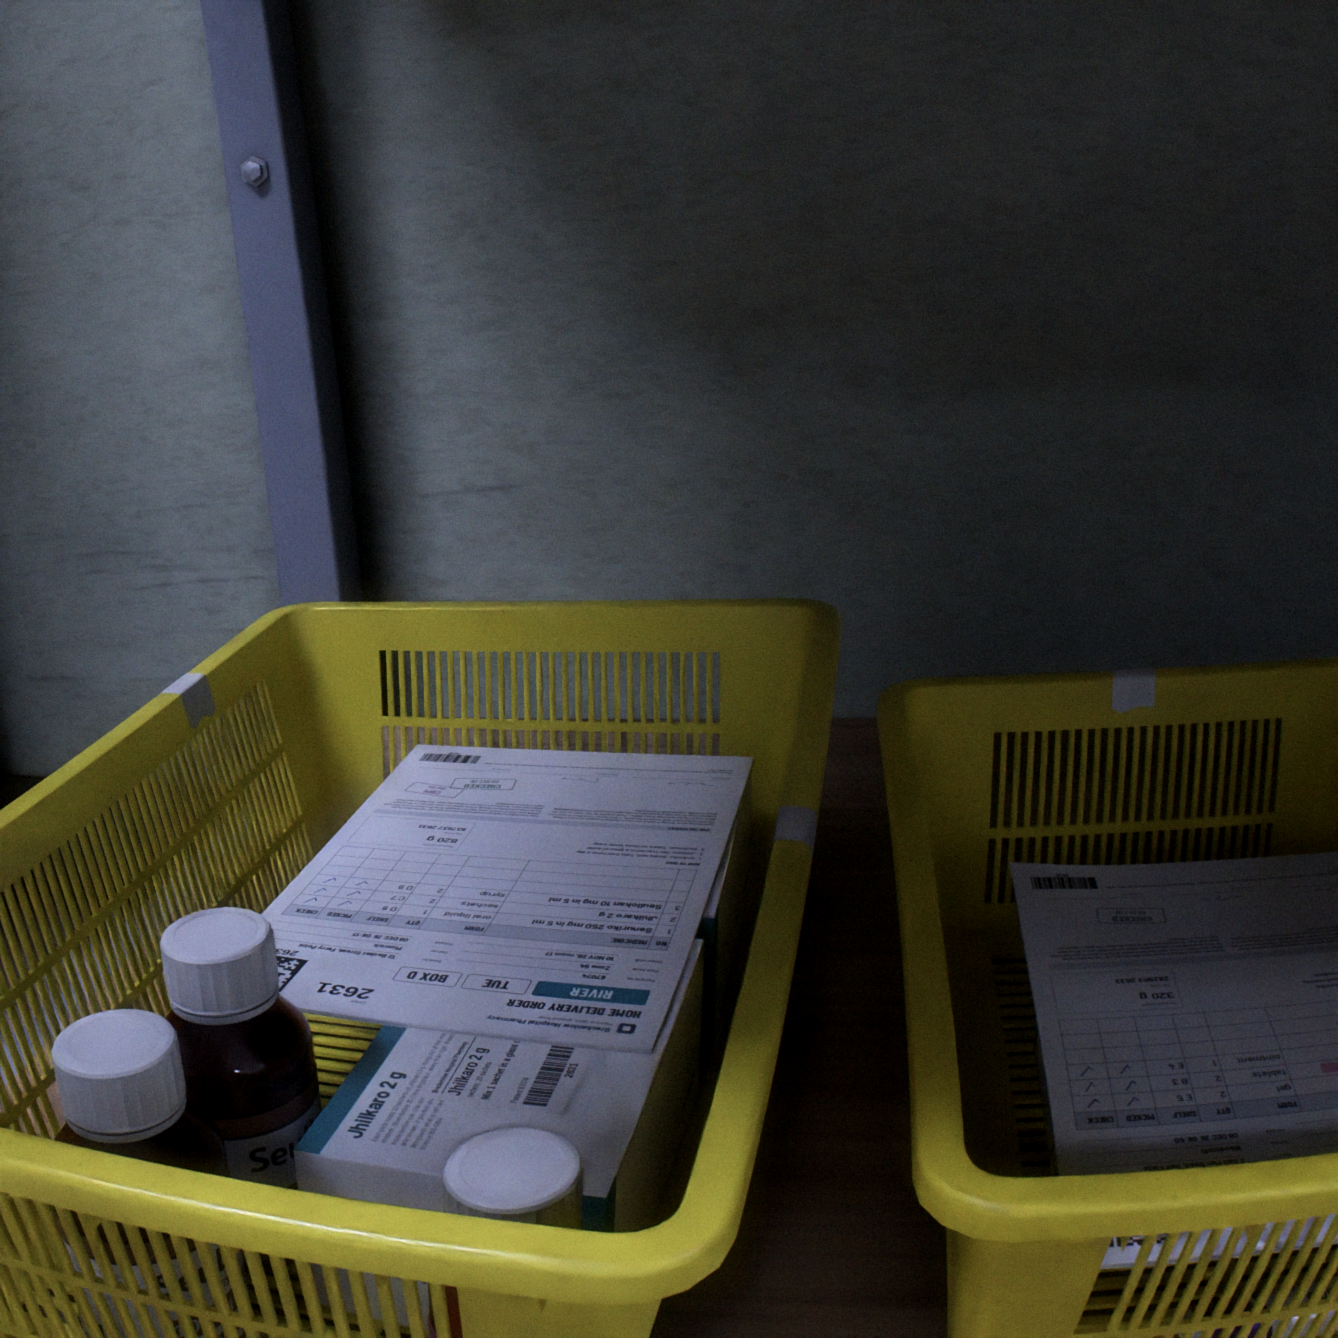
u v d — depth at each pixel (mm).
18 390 962
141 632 968
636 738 739
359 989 421
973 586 714
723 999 469
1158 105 597
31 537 988
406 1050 387
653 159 740
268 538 907
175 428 917
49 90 893
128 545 955
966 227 669
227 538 920
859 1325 307
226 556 924
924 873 358
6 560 1002
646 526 796
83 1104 320
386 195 815
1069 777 462
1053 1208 216
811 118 694
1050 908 398
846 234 702
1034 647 704
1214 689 432
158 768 539
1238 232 591
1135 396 644
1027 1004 426
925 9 647
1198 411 627
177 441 918
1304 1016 295
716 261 739
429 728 627
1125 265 630
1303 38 541
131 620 969
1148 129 604
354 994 418
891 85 668
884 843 569
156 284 896
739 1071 261
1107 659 684
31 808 469
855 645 755
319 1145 349
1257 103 566
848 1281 325
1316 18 533
